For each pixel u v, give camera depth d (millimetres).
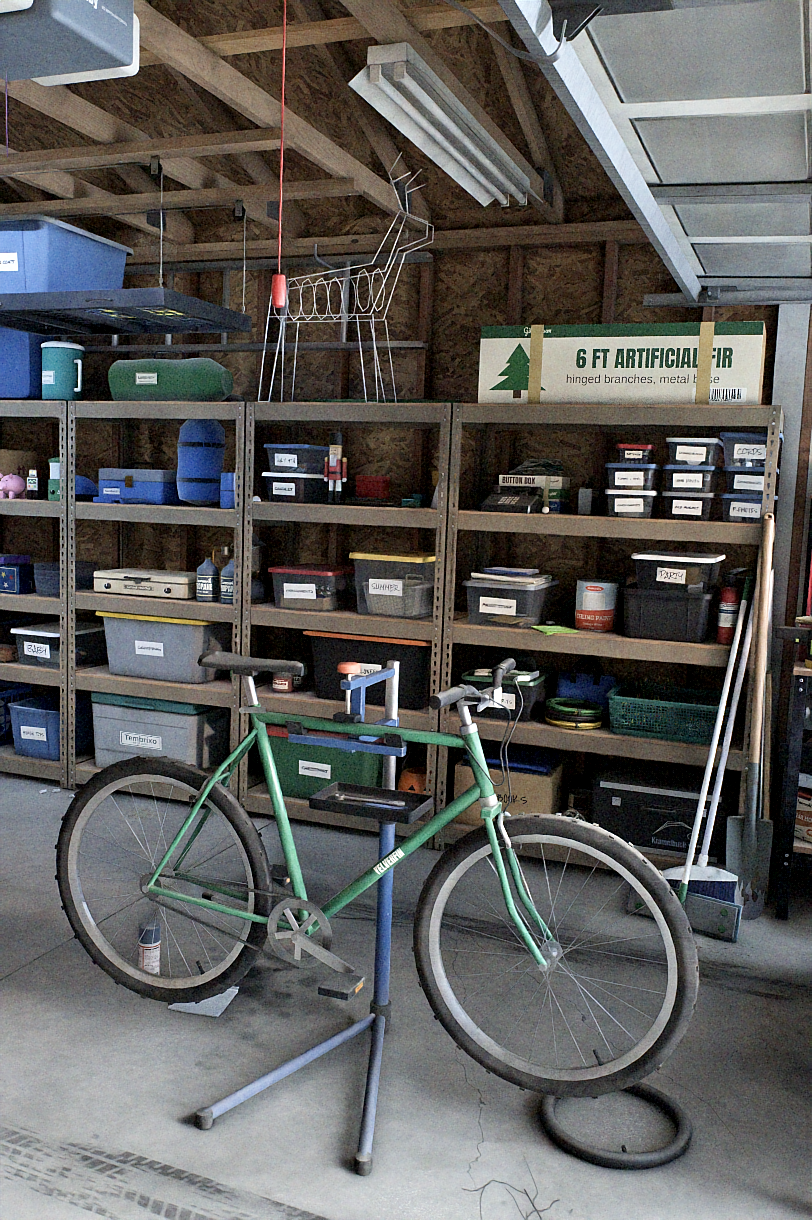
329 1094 2594
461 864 2452
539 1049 2842
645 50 2685
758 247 4240
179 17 3752
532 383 4093
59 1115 2468
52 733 5098
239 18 3712
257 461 5045
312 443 5030
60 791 5011
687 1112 2575
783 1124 2540
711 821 3790
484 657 4827
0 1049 2741
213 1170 2291
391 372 4852
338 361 4845
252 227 5031
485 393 4161
